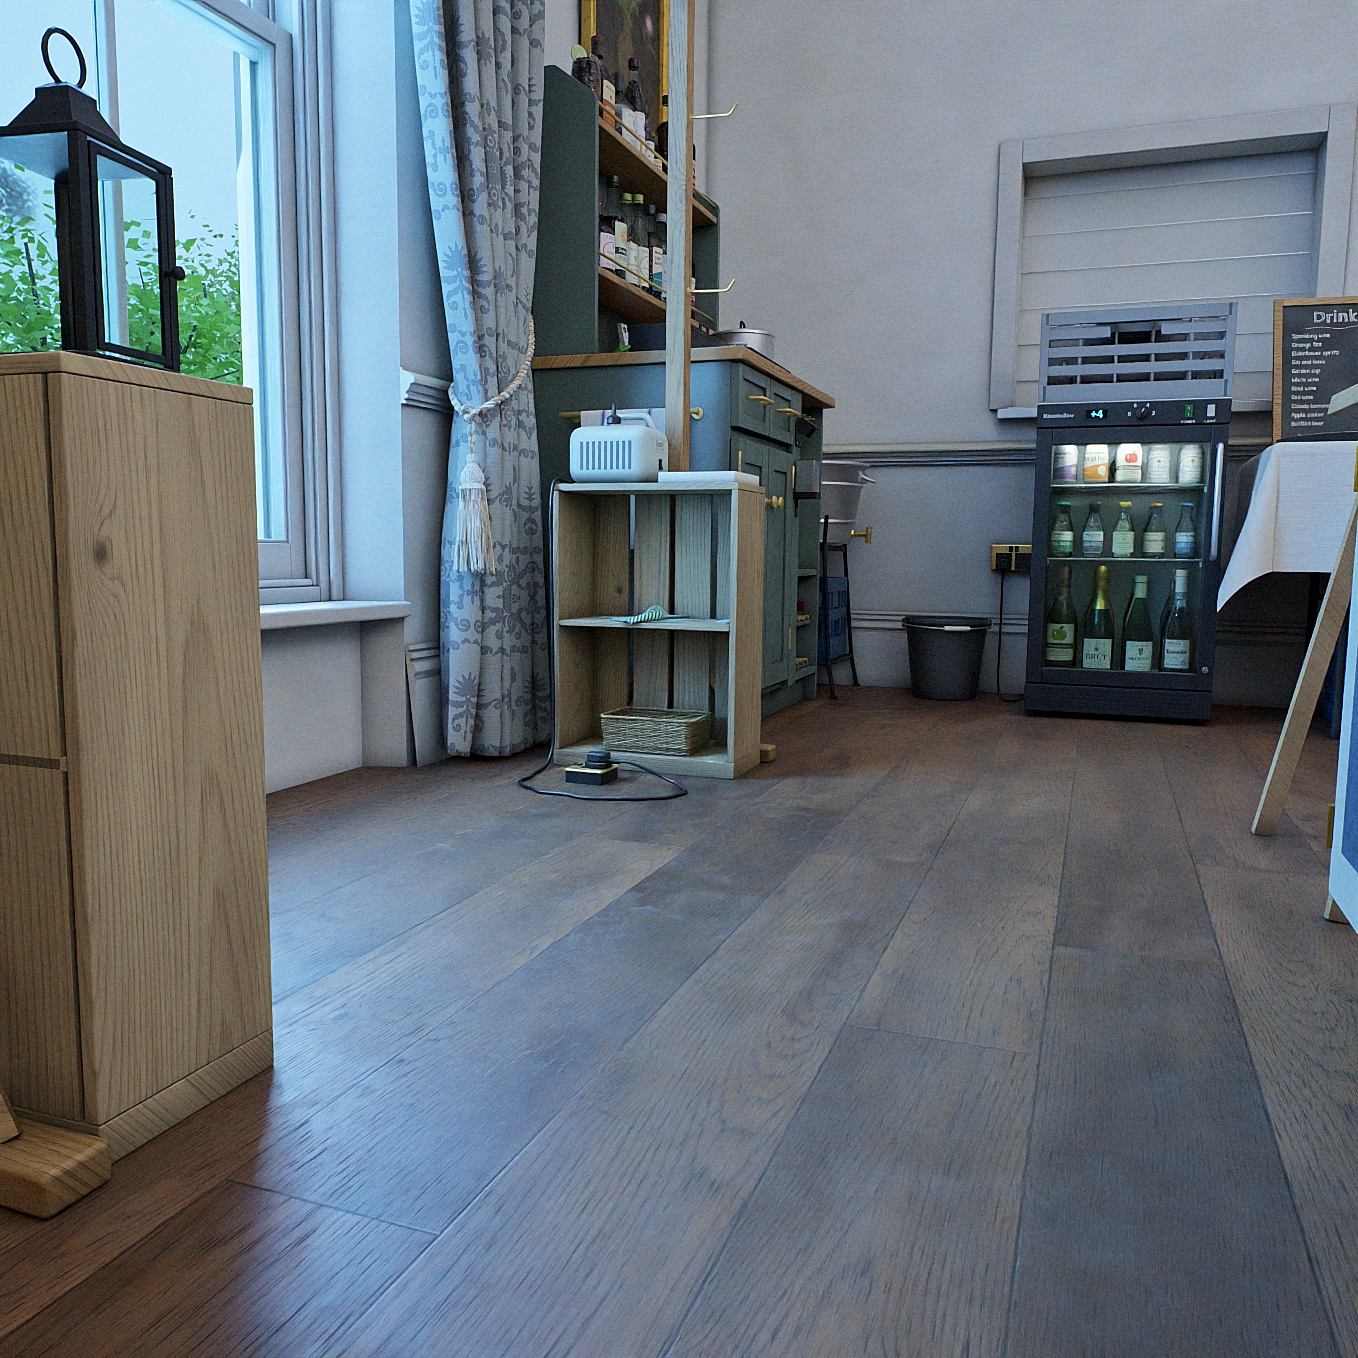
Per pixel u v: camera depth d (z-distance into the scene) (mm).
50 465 814
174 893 919
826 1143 916
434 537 2509
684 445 2537
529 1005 1185
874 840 1872
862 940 1393
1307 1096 1004
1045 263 3839
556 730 2482
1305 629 3512
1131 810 2111
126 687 863
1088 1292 735
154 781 893
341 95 2294
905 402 3882
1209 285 3681
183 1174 861
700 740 2465
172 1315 704
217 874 963
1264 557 2807
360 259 2330
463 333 2351
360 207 2319
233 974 987
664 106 3548
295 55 2234
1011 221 3688
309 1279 740
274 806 2067
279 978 1251
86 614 825
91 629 830
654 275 3245
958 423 3827
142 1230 790
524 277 2511
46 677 830
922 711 3378
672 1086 1010
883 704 3521
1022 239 3857
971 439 3818
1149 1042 1112
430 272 2443
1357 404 1731
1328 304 3230
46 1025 868
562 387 2797
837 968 1299
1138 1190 853
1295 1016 1178
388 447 2374
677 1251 773
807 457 3538
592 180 2714
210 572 938
